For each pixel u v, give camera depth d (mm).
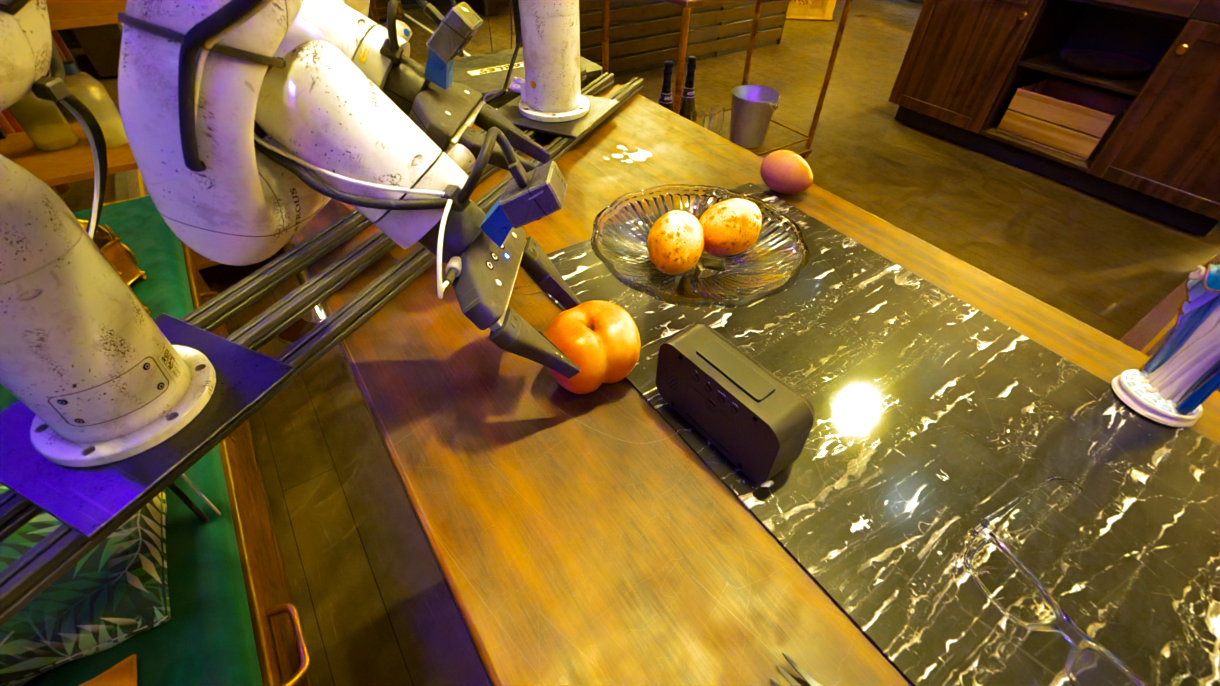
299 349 522
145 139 307
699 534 410
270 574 946
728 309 600
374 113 356
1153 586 384
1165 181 2151
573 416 490
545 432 476
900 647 352
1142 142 2164
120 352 395
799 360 543
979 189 2414
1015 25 2360
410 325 575
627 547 401
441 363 535
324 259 659
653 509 424
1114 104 2452
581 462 454
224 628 625
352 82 350
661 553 398
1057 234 2148
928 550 400
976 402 507
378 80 485
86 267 366
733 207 618
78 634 557
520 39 999
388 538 1178
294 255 629
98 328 378
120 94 301
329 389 1486
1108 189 2349
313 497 1246
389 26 460
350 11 481
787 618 367
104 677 540
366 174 361
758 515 418
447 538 403
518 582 381
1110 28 2446
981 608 371
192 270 1254
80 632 558
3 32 324
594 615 366
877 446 468
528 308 599
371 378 519
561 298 515
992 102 2535
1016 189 2421
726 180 831
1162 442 477
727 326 579
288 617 938
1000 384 524
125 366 400
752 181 830
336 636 1034
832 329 578
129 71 293
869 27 4453
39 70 356
